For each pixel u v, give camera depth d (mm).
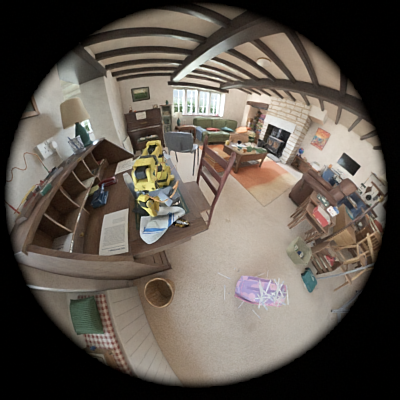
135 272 427
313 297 386
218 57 795
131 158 763
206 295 659
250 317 464
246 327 398
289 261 796
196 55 665
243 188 1676
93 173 495
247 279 617
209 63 1037
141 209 407
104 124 1163
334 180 1406
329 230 969
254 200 1489
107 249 269
